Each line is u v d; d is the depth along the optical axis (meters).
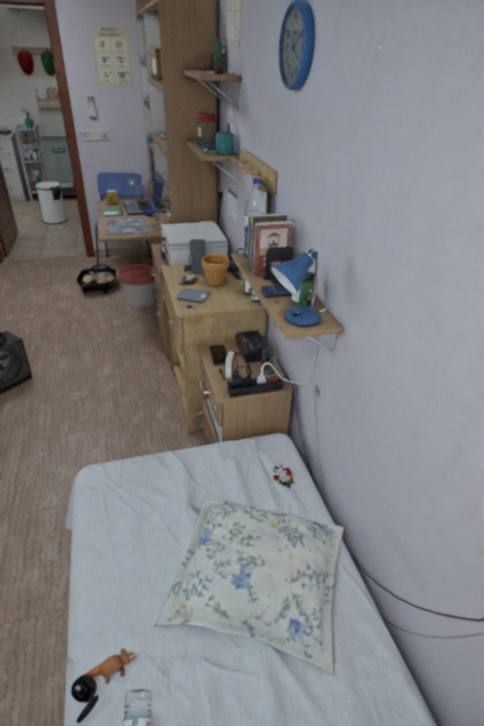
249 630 1.237
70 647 1.260
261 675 1.175
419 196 1.056
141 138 4.181
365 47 1.191
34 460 2.374
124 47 3.779
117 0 3.604
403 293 1.164
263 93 1.969
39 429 2.565
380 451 1.377
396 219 1.153
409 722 1.119
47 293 3.955
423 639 1.276
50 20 3.558
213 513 1.497
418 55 1.000
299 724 1.109
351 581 1.415
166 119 2.677
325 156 1.484
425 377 1.119
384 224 1.207
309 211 1.659
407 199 1.100
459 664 1.130
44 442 2.483
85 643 1.247
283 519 1.460
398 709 1.141
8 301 3.813
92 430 2.570
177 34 2.467
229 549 1.362
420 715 1.133
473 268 0.922
